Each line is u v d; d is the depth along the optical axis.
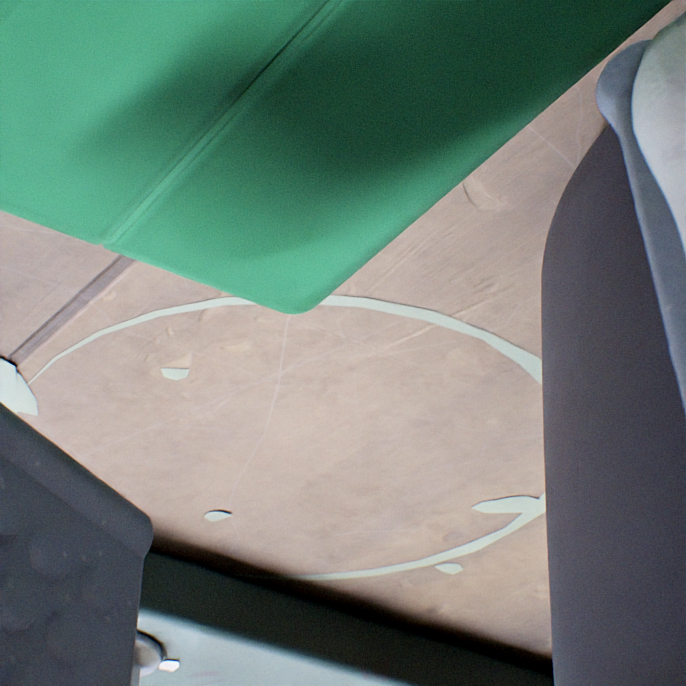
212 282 0.114
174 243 0.110
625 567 0.139
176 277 0.200
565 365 0.161
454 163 0.103
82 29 0.093
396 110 0.099
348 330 0.210
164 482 0.244
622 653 0.137
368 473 0.242
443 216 0.190
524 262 0.198
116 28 0.093
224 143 0.101
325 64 0.095
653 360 0.145
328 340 0.212
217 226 0.108
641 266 0.151
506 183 0.185
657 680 0.131
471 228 0.192
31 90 0.097
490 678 0.295
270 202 0.106
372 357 0.216
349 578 0.273
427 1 0.091
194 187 0.105
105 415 0.228
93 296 0.203
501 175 0.184
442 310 0.207
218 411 0.227
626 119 0.071
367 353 0.215
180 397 0.224
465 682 0.291
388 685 0.281
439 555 0.266
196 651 0.267
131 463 0.239
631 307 0.150
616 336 0.151
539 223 0.192
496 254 0.197
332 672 0.276
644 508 0.139
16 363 0.216
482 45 0.094
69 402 0.225
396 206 0.107
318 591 0.277
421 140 0.101
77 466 0.093
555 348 0.166
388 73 0.096
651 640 0.133
